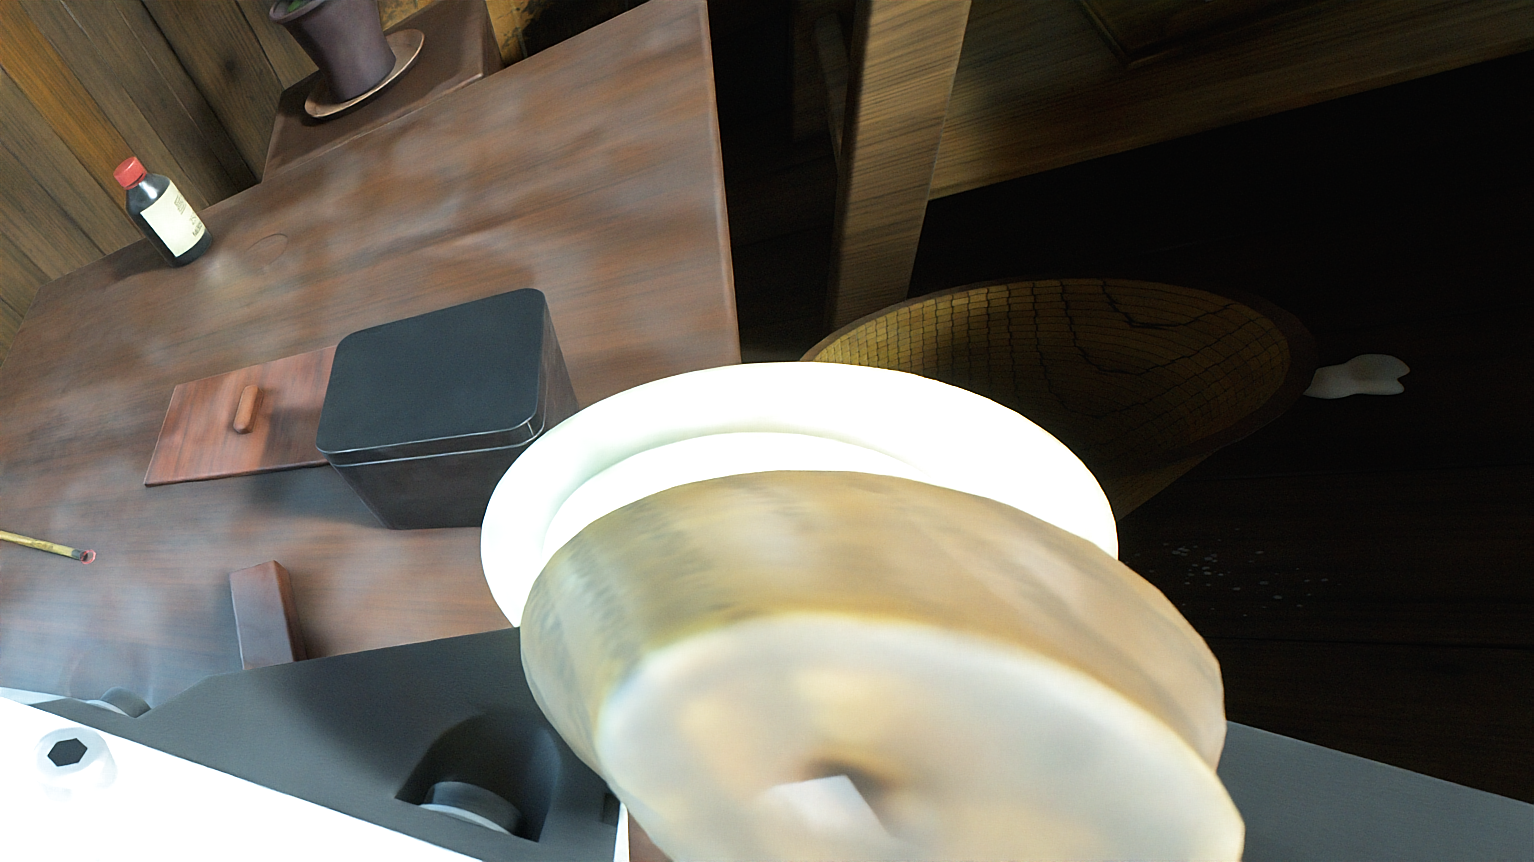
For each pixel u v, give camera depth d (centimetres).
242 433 53.2
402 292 51.4
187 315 69.6
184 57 136.5
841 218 75.1
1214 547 65.1
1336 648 58.4
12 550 68.3
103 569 57.6
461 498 35.8
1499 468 57.8
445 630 36.5
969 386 74.8
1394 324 65.0
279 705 5.8
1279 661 59.8
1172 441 62.9
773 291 102.3
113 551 57.9
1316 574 60.8
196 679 45.4
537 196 47.7
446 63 88.0
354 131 93.9
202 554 51.0
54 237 108.4
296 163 99.5
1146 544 67.8
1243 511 65.1
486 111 55.8
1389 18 59.1
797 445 8.9
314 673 6.5
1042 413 73.1
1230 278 73.2
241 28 128.5
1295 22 62.8
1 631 62.5
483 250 48.3
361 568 41.7
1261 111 61.9
